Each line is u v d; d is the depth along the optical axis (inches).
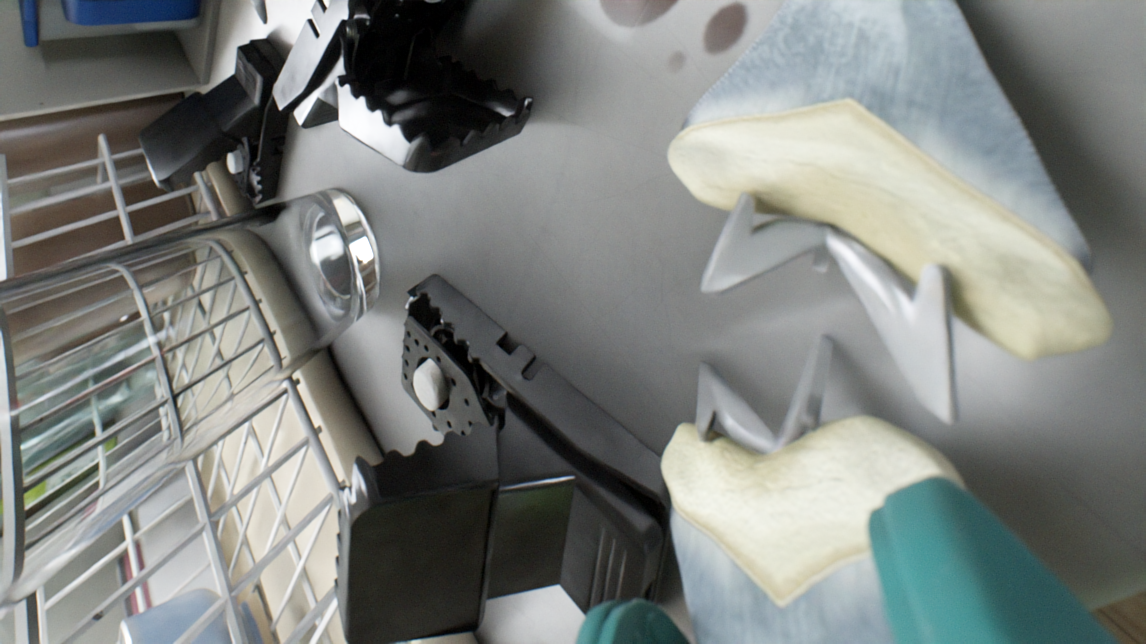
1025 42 2.71
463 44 6.01
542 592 5.63
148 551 28.74
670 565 4.45
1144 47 2.43
